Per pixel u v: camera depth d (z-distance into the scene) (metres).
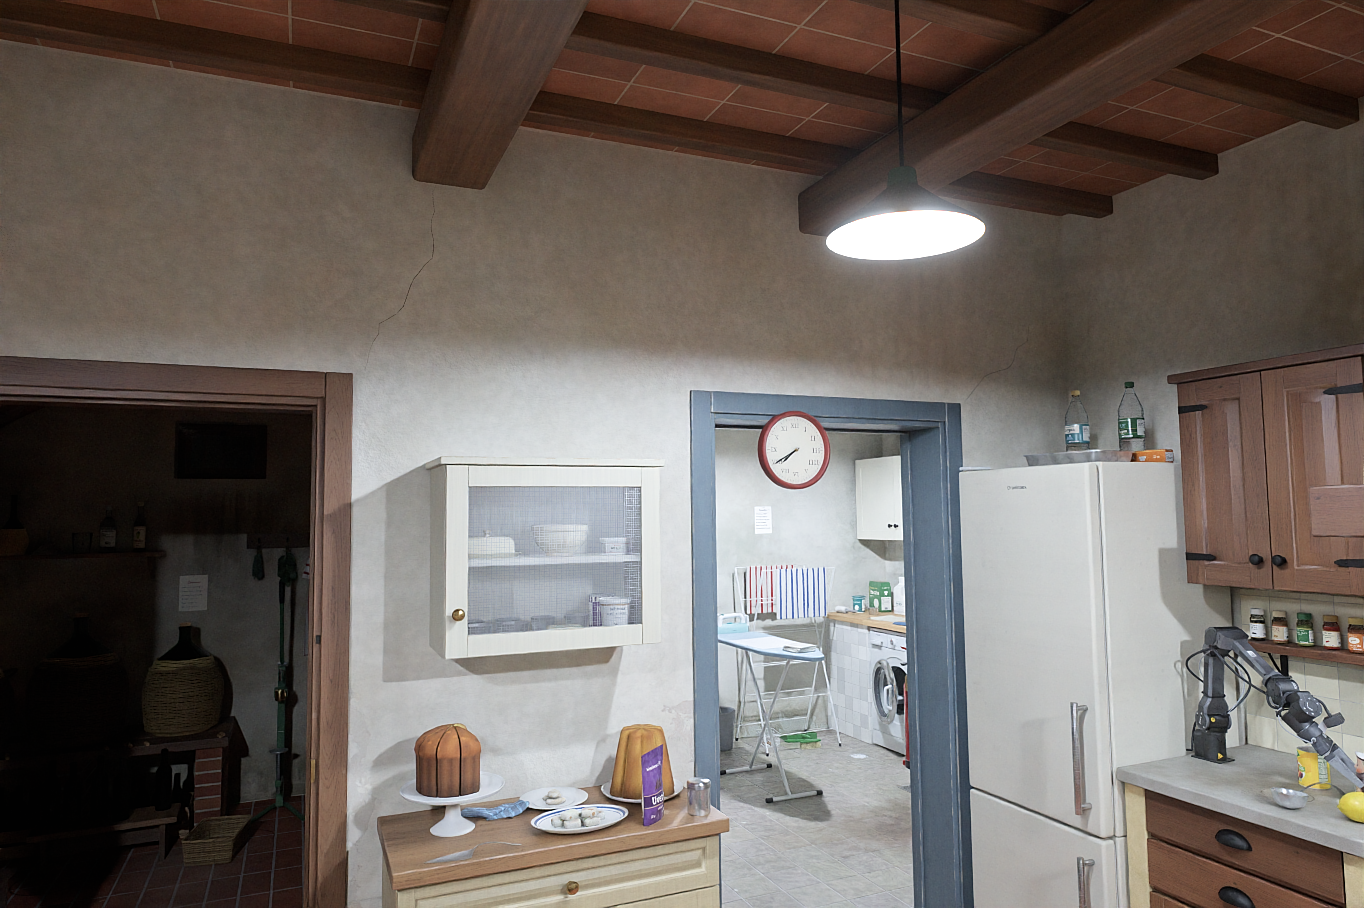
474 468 2.397
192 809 4.963
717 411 3.024
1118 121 2.849
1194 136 2.972
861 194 2.875
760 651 5.283
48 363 2.261
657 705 2.877
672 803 2.592
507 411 2.748
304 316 2.530
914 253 2.093
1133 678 2.807
